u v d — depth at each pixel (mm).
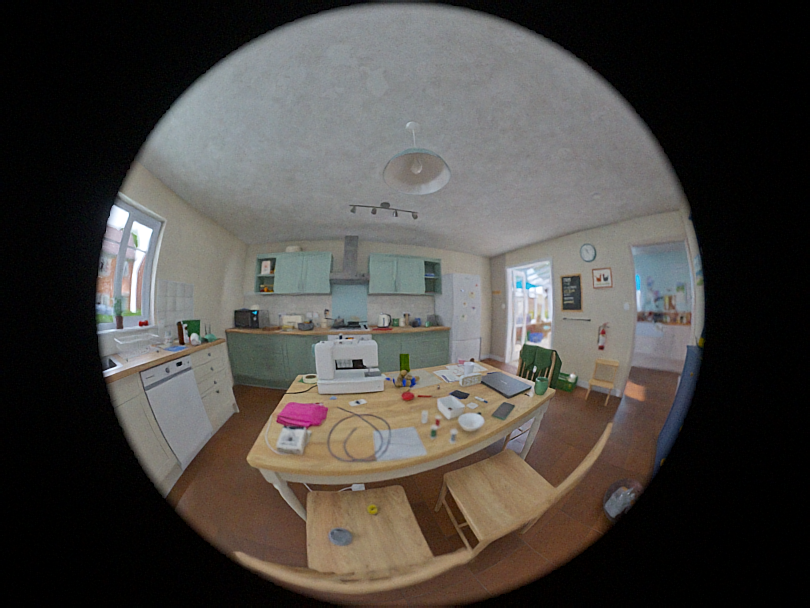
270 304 2445
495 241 2694
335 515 293
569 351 1859
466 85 338
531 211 1524
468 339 2807
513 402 693
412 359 2568
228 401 1068
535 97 241
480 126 627
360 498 408
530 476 386
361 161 1046
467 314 2760
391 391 949
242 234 1846
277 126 494
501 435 597
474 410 694
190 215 743
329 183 1277
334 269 2783
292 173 1016
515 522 124
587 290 1583
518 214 1670
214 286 1462
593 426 716
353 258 2632
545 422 1153
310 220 1950
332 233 2472
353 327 2460
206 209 925
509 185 1186
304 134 650
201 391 704
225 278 1716
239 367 1788
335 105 483
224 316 1715
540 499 232
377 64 238
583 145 360
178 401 382
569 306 1908
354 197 1572
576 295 1777
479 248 3161
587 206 980
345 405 763
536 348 1193
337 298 2796
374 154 980
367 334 2346
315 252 2366
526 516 113
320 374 856
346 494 418
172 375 407
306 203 1540
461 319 2724
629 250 785
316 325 2622
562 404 1326
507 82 228
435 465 494
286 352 2040
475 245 3012
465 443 482
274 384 2013
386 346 2462
